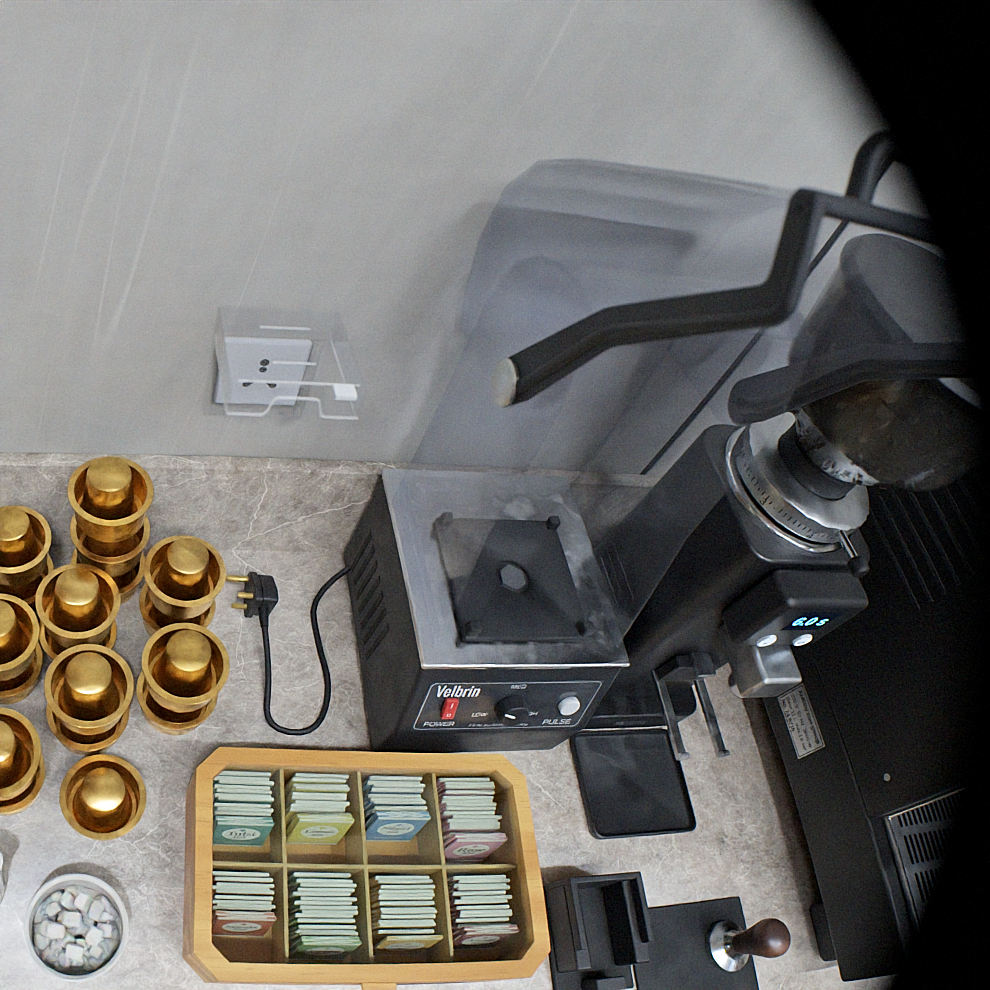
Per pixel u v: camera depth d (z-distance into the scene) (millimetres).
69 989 719
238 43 474
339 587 954
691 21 410
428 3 436
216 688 763
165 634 800
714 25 408
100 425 825
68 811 773
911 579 584
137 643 920
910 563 585
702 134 479
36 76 503
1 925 753
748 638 583
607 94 468
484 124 505
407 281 637
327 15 451
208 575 880
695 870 740
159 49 482
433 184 553
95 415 812
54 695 807
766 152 479
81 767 799
